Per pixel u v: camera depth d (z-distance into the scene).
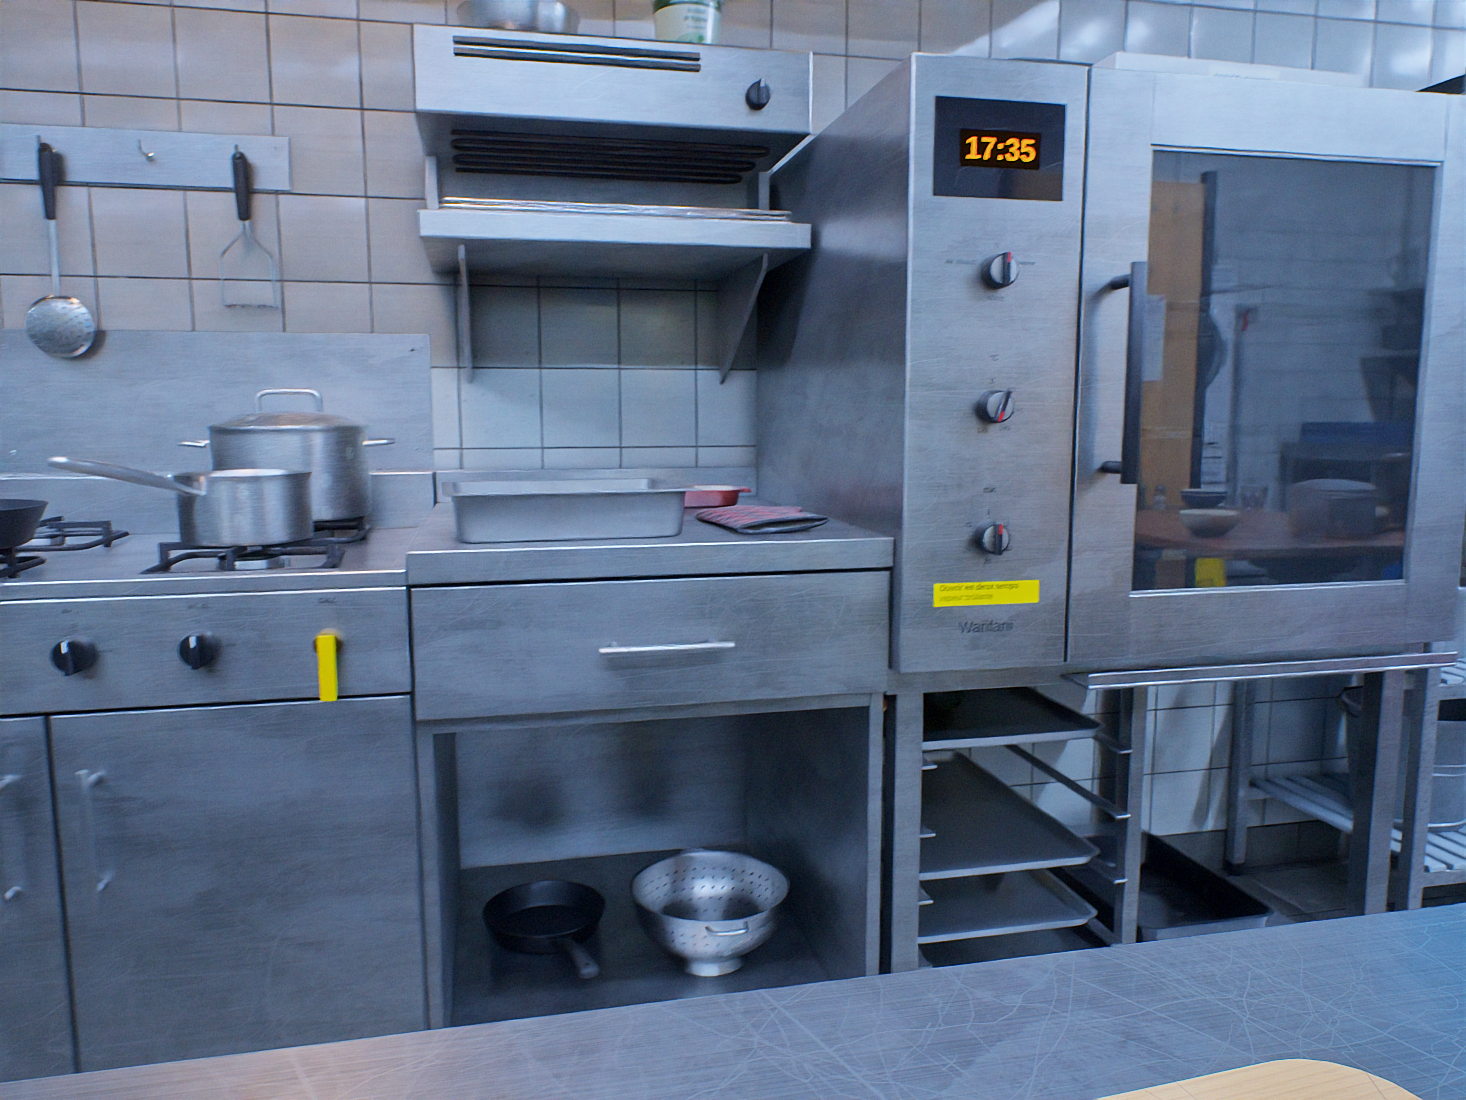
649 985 1.639
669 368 2.042
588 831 2.111
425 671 1.281
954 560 1.380
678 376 2.046
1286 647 1.509
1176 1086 0.224
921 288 1.324
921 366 1.337
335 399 1.915
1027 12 2.105
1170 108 1.366
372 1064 0.259
